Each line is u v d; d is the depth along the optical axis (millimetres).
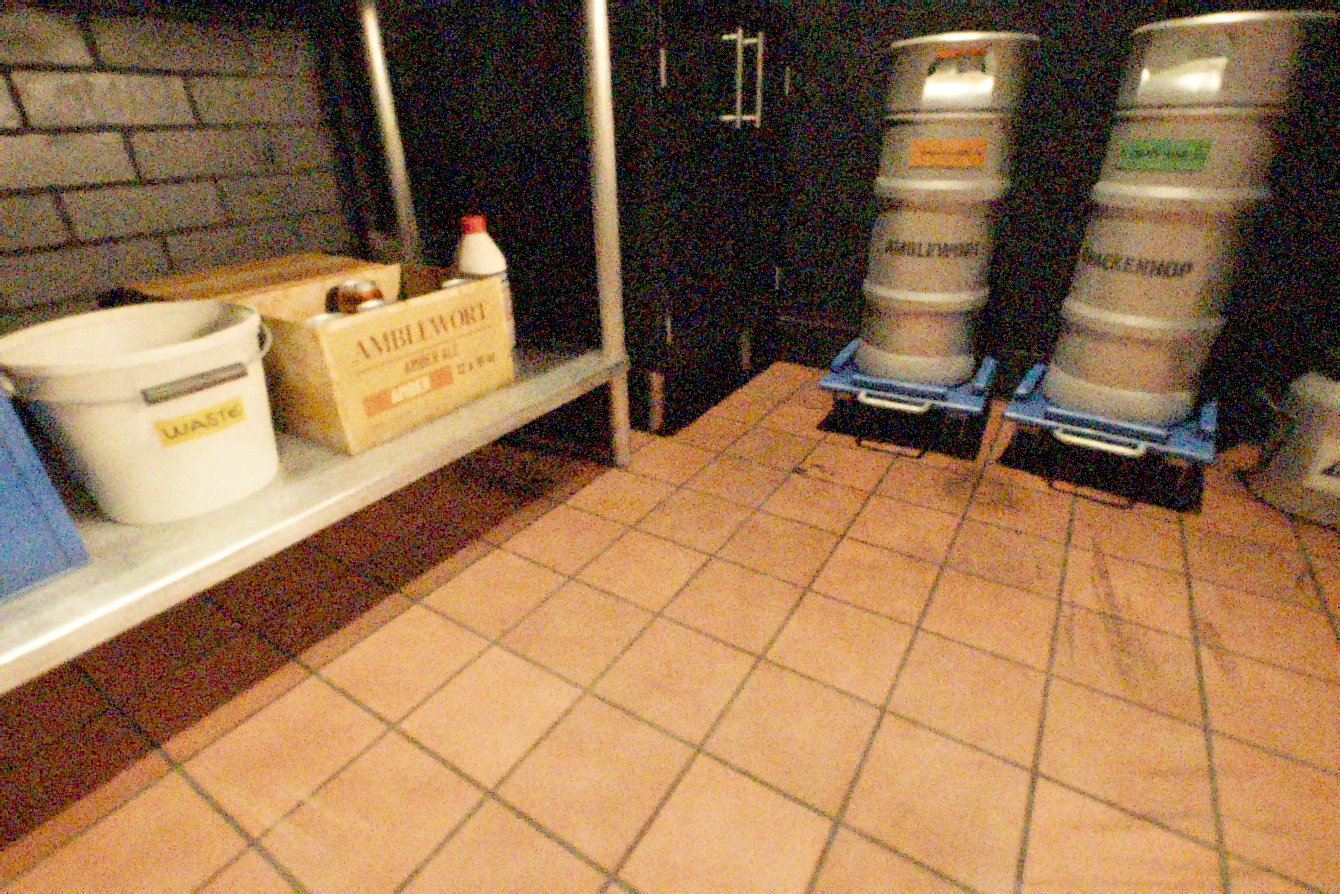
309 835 603
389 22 1241
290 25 1099
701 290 1280
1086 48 1177
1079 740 679
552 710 728
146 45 946
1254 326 1205
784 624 845
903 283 1182
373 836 601
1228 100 861
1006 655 789
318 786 648
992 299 1426
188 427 650
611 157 992
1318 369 1024
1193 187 916
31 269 896
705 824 606
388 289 1056
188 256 1051
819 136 1484
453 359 923
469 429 882
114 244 967
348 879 567
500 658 800
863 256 1538
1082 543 991
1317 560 942
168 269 1032
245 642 832
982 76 1063
